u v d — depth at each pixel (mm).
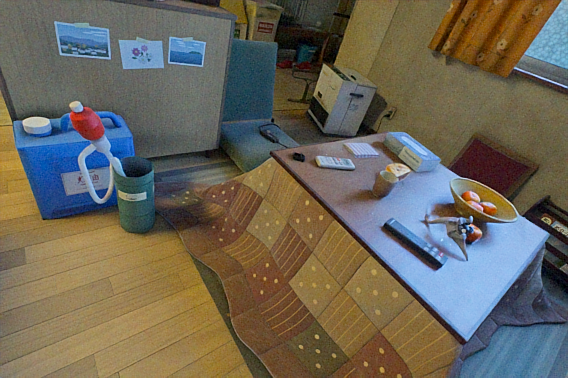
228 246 1128
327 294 900
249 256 1114
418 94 2035
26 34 862
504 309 1204
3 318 781
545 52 1556
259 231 1120
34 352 741
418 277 751
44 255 944
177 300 936
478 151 1741
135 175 1070
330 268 892
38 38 883
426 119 2026
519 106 1609
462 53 1722
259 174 1100
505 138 1689
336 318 879
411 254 814
